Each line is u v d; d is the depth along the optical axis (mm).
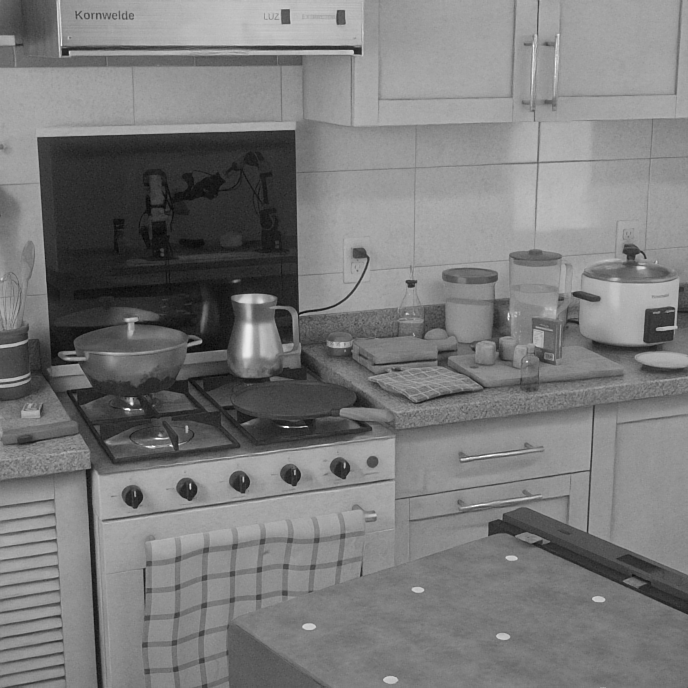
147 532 2294
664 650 1610
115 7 2231
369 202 3021
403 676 1546
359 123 2620
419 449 2556
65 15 2201
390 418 2319
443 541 2640
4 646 2312
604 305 2929
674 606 1735
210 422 2471
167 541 2252
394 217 3056
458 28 2666
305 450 2387
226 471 2333
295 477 2355
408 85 2652
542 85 2767
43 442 2281
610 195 3283
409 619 1696
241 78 2830
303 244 2980
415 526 2605
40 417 2433
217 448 2355
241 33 2330
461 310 3008
